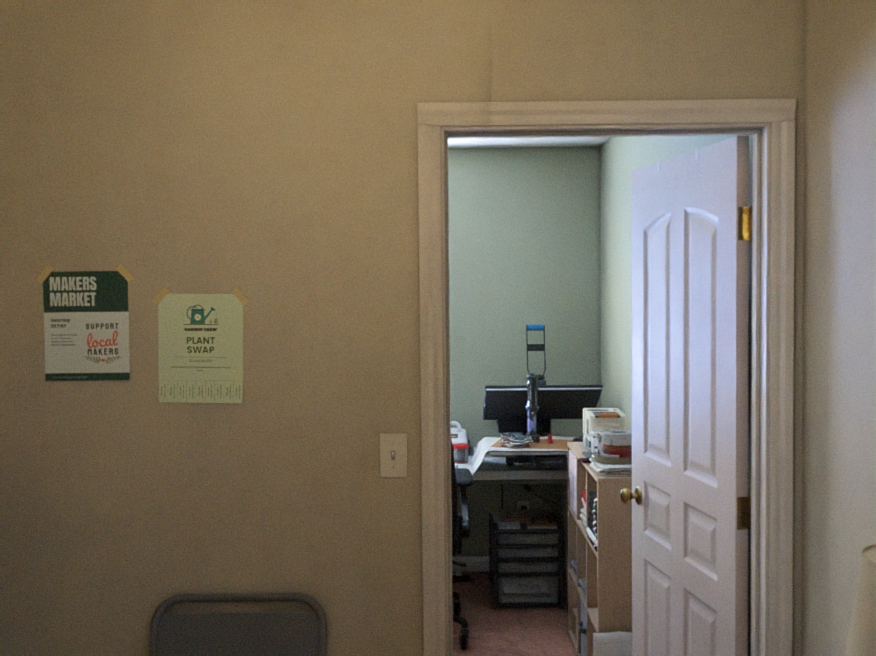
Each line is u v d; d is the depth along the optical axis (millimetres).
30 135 2584
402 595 2637
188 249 2597
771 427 2609
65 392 2614
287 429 2618
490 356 5860
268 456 2621
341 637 2643
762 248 2628
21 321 2606
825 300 2450
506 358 5860
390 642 2643
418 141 2569
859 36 2241
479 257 5834
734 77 2576
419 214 2577
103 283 2601
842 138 2339
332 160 2586
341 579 2636
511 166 5810
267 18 2570
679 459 3132
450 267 5836
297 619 2617
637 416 3492
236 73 2577
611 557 3913
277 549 2632
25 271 2600
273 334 2607
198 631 2617
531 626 4943
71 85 2578
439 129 2575
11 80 2578
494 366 5862
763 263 2621
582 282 5840
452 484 4506
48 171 2588
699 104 2564
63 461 2622
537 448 4949
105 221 2594
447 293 2650
